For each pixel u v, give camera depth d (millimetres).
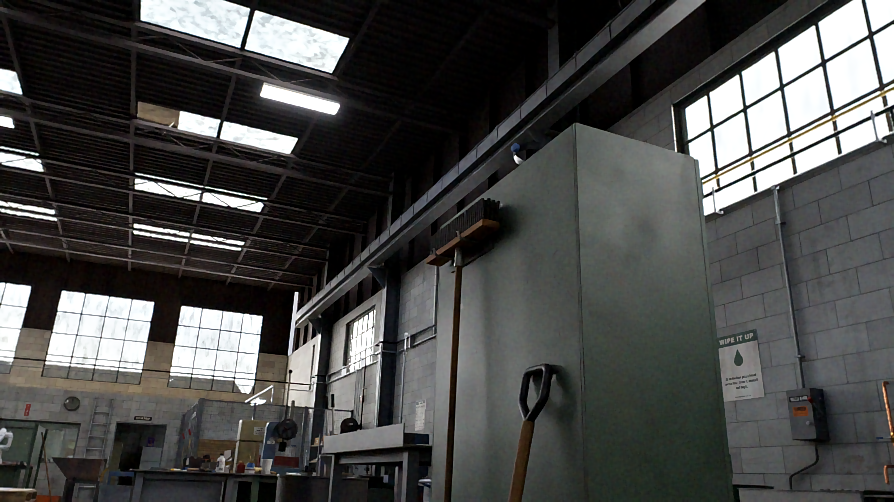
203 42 10172
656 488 1617
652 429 1663
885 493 3921
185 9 9869
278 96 10525
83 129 12114
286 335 23738
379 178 14480
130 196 16078
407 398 12366
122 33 10347
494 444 1966
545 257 1880
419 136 13056
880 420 4455
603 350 1670
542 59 10024
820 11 5532
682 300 1832
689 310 1832
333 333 18181
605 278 1740
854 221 4862
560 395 1700
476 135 11828
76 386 20442
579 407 1618
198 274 22571
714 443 1734
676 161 1985
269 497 6202
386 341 13206
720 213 6012
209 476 4936
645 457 1630
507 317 2023
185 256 20142
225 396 22161
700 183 2004
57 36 10478
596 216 1789
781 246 5352
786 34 5818
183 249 20155
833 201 5044
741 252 5768
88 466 12885
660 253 1849
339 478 3521
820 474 4776
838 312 4857
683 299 1835
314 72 10838
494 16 9631
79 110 12180
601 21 8699
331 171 14753
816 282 5060
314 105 10742
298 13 9776
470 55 10526
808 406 4801
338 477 3520
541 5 8981
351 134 13079
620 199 1844
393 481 10457
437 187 10806
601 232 1780
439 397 2383
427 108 11704
